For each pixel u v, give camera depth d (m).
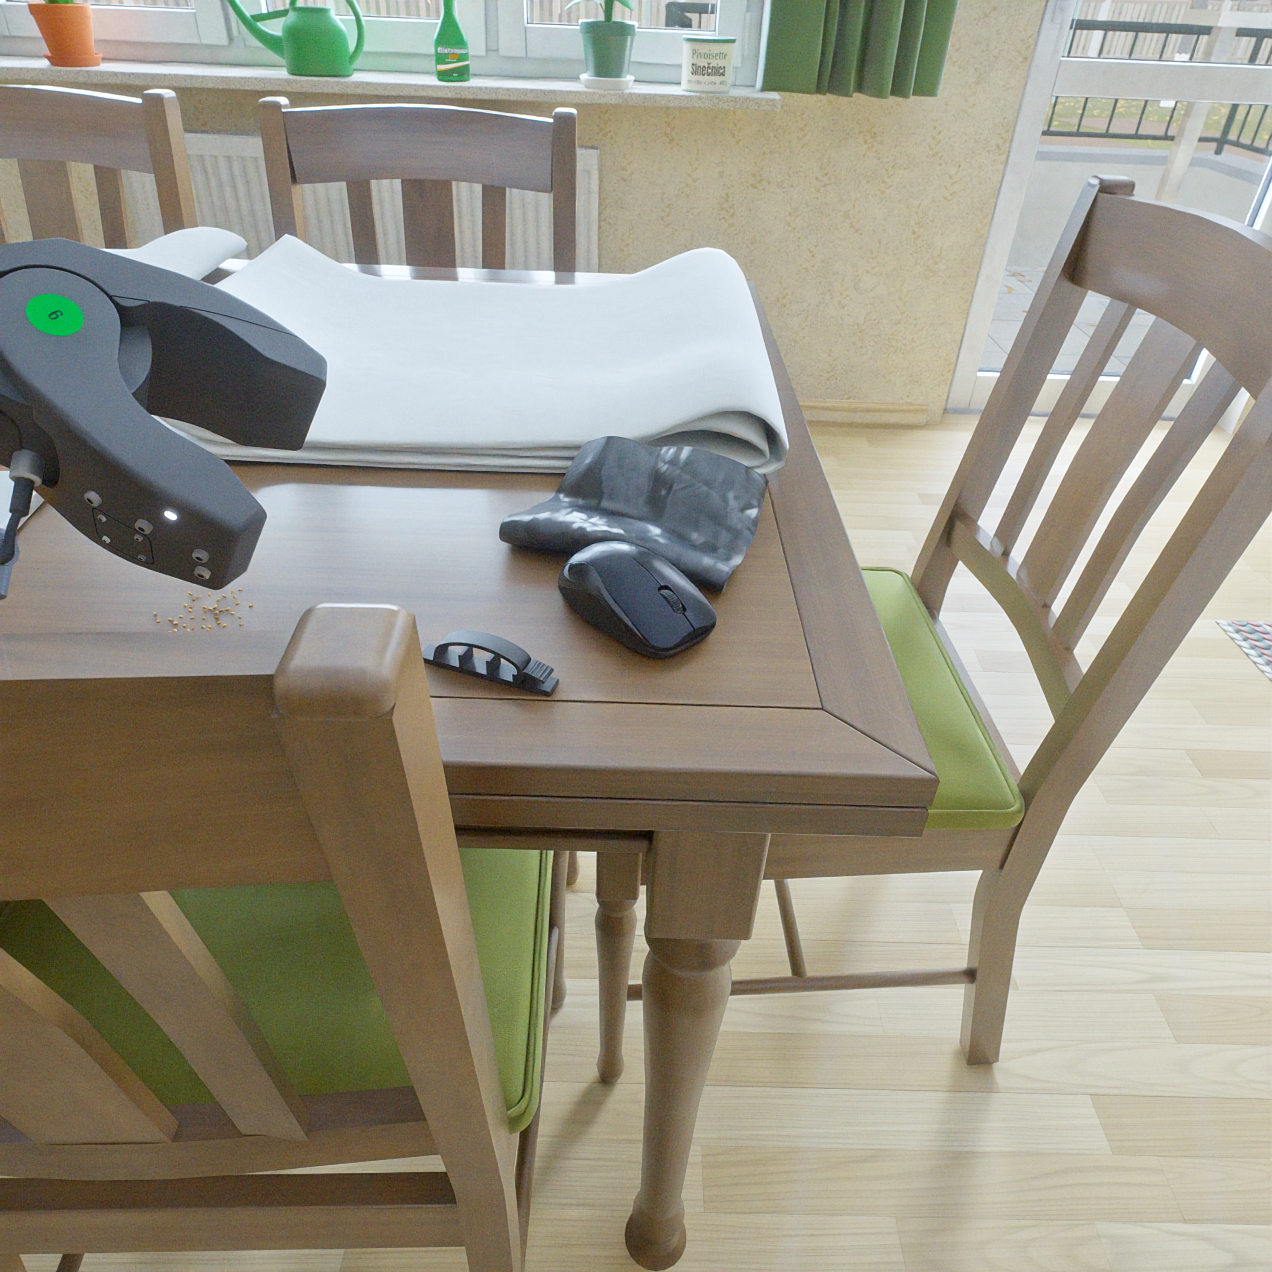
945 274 2.497
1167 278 0.788
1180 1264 0.947
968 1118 1.062
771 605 0.556
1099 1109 1.076
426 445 0.682
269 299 0.865
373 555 0.587
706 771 0.439
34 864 0.263
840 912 1.291
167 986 0.348
